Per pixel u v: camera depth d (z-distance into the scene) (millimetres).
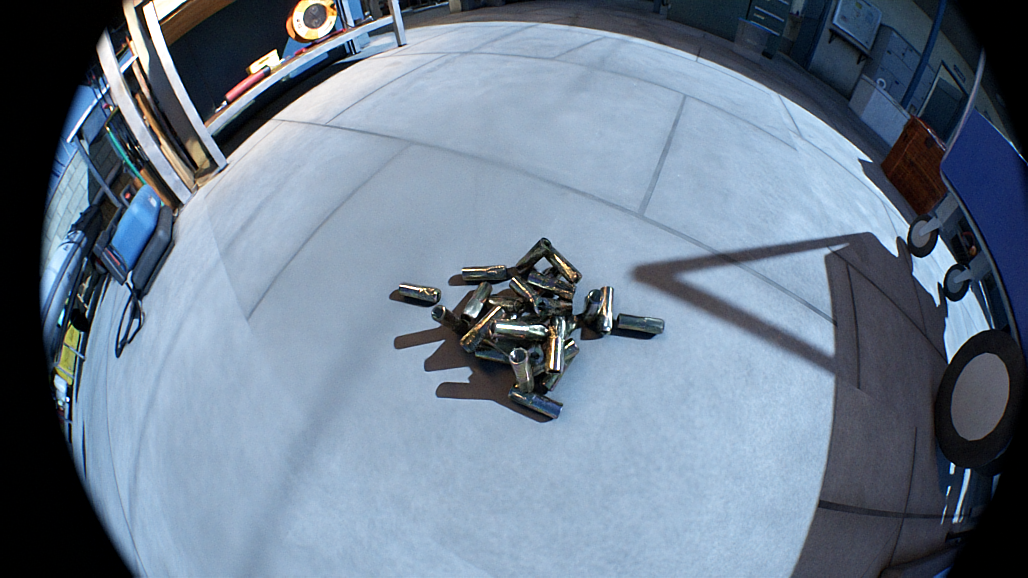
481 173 426
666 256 342
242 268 340
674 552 169
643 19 1657
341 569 143
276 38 753
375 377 262
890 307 286
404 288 300
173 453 135
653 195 401
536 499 207
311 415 232
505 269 312
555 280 287
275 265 341
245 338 273
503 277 314
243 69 684
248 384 238
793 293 311
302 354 269
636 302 309
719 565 151
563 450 231
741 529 169
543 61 748
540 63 735
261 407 226
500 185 409
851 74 1724
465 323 286
